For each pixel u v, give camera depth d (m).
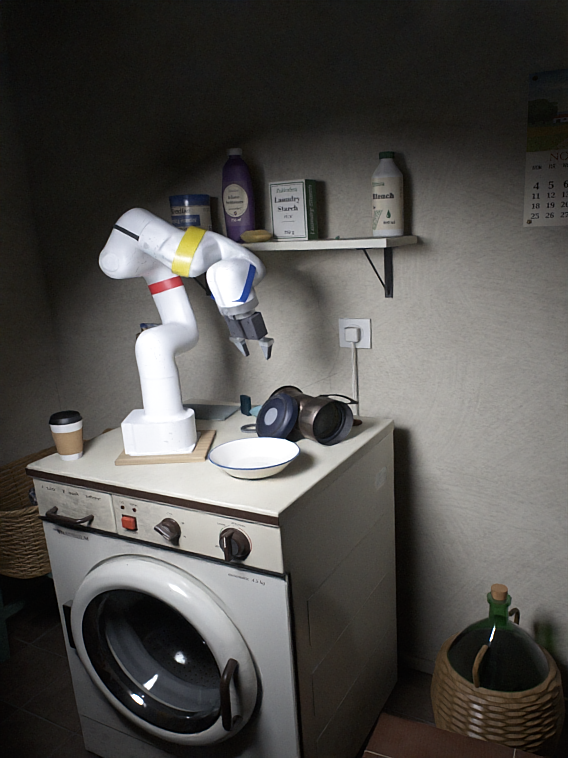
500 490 1.537
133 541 1.239
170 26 1.609
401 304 1.526
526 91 1.283
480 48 1.300
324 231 1.567
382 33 1.379
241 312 1.210
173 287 1.375
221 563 1.145
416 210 1.449
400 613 1.770
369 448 1.389
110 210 1.859
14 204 1.938
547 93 1.264
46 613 2.136
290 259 1.631
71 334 2.073
